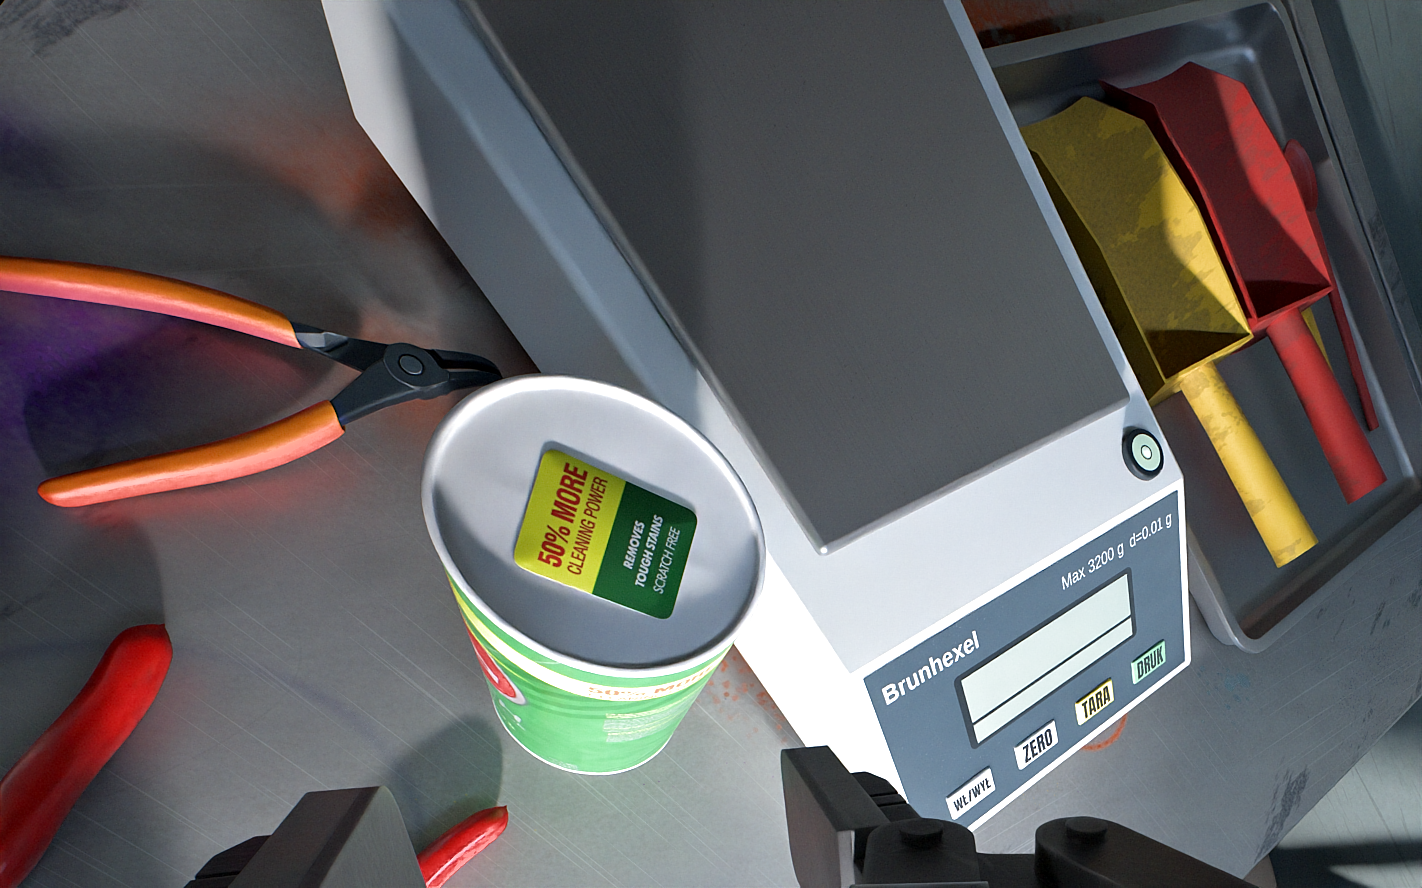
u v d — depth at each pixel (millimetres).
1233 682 529
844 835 95
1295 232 501
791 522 281
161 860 265
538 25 237
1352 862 1118
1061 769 456
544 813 321
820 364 279
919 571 307
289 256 284
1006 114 330
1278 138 552
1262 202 501
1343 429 507
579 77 242
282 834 85
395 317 299
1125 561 376
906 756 329
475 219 267
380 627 294
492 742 312
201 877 84
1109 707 416
